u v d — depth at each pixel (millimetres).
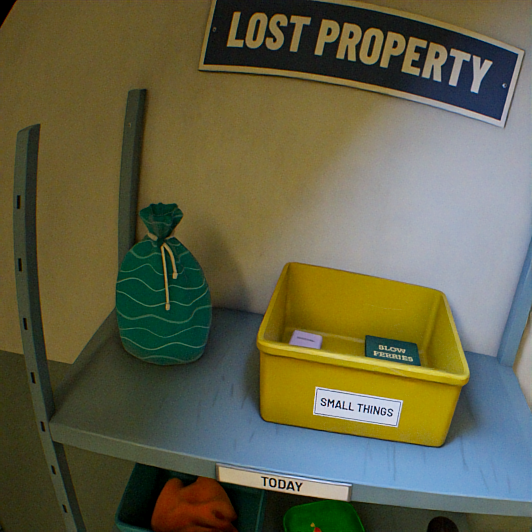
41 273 688
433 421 713
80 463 949
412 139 789
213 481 934
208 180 734
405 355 881
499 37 716
